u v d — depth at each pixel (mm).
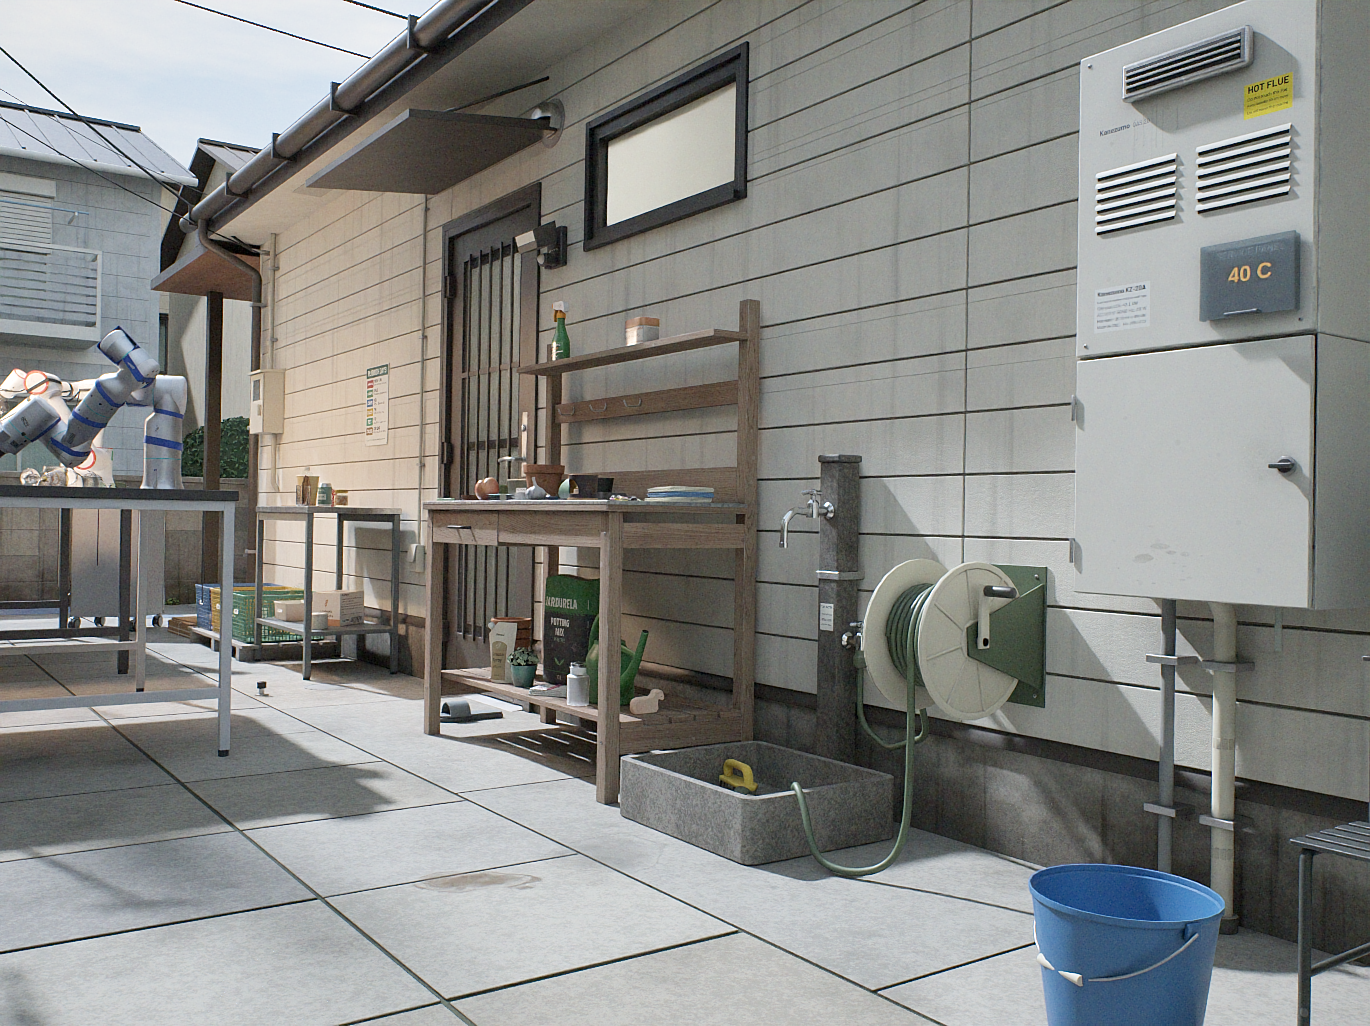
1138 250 2235
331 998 1895
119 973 1983
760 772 3312
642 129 4170
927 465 2989
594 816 3071
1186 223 2156
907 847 2829
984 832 2828
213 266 8166
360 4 10859
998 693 2616
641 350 3736
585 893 2443
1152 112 2217
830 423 3299
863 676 3091
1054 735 2662
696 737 3371
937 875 2609
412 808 3126
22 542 9105
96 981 1948
